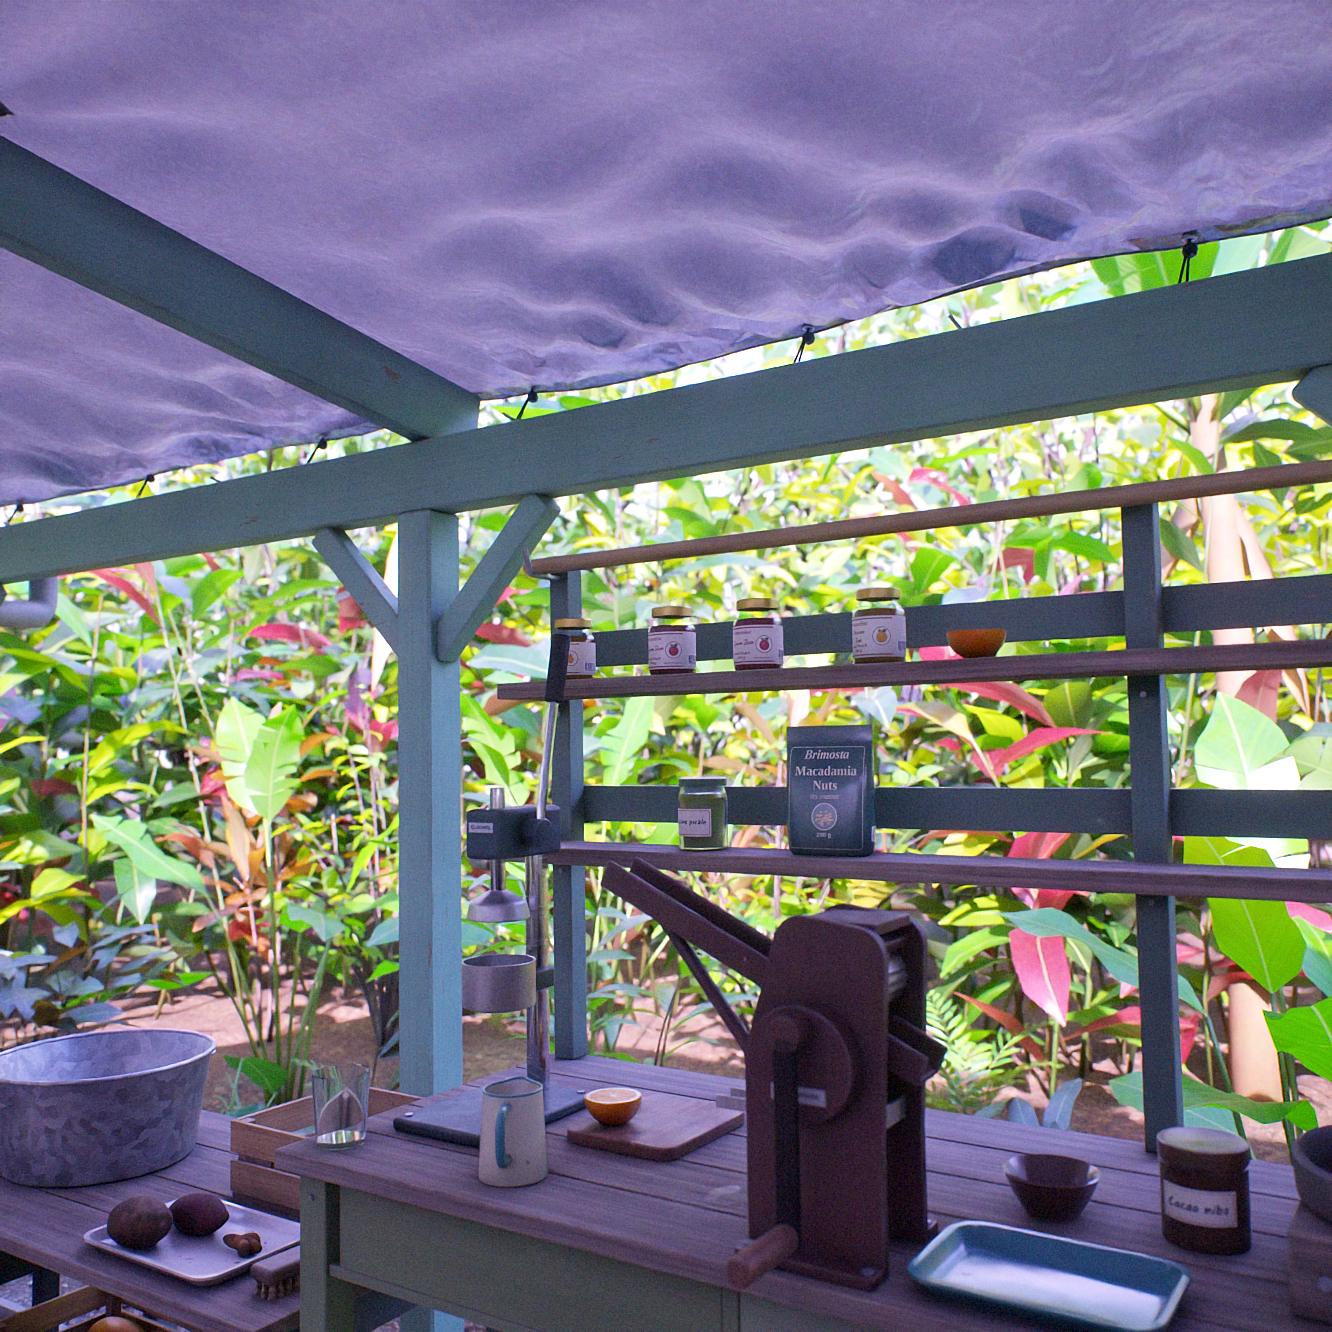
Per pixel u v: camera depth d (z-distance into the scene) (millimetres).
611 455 2147
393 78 1465
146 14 1399
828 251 1821
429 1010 2319
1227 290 1605
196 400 2631
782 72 1409
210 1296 1719
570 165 1617
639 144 1594
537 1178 1464
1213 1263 1211
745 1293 1246
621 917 3914
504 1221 1386
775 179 1635
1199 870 1441
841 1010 1217
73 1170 2151
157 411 2710
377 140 1608
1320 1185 1116
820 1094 1197
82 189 1829
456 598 2353
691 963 1372
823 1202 1220
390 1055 4302
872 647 1661
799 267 1880
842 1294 1158
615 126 1557
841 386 1907
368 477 2482
